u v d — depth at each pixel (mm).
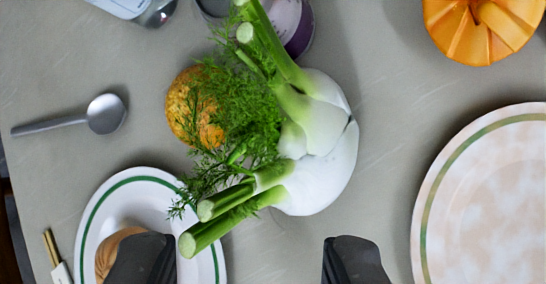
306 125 296
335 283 94
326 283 104
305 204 315
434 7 314
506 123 315
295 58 377
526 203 316
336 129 316
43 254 493
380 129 366
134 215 443
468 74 343
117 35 477
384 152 363
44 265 492
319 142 305
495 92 335
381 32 372
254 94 233
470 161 325
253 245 398
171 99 402
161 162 441
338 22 386
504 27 282
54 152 498
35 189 506
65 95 499
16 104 532
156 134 446
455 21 306
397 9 368
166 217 429
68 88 498
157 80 451
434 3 314
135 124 457
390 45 368
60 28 513
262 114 233
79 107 489
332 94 319
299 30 349
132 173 432
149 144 448
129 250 96
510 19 280
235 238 405
